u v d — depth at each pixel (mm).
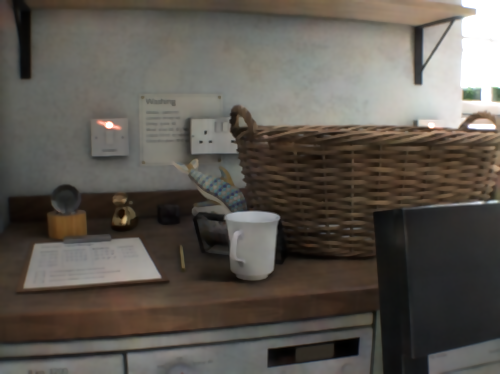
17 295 709
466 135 876
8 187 1197
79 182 1241
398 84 1418
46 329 655
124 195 1110
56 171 1222
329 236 902
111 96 1229
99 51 1204
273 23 1302
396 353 558
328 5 1169
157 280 784
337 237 911
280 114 1345
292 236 940
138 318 686
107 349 726
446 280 549
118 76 1225
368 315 828
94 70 1208
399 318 551
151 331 693
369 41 1377
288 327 794
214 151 1280
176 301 705
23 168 1200
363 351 834
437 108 1462
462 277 557
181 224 1194
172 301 705
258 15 1289
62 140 1215
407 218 539
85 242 1001
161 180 1292
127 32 1214
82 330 668
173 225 1183
